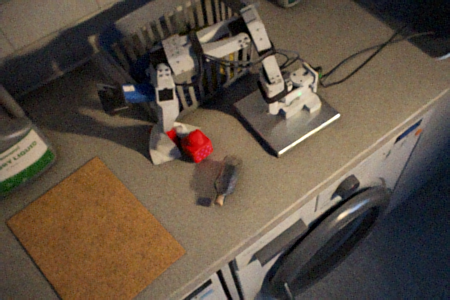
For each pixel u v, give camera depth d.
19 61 0.914
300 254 1.052
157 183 0.843
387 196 1.173
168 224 0.799
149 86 0.722
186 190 0.832
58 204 0.827
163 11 0.917
